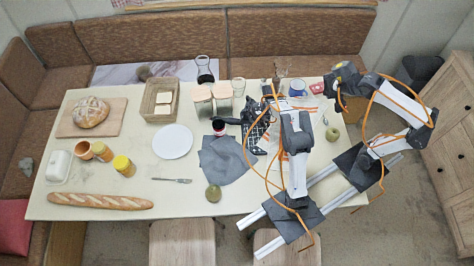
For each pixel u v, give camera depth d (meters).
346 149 1.230
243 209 1.073
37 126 1.619
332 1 1.653
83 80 1.839
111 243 1.660
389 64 2.276
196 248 1.248
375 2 1.672
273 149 1.216
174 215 1.055
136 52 1.874
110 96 1.387
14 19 1.558
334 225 1.750
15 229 1.166
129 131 1.268
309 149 0.801
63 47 1.752
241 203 1.086
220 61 1.947
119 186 1.116
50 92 1.779
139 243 1.668
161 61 1.940
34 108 1.712
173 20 1.667
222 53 1.950
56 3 1.526
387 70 2.347
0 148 1.413
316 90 1.400
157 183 1.128
